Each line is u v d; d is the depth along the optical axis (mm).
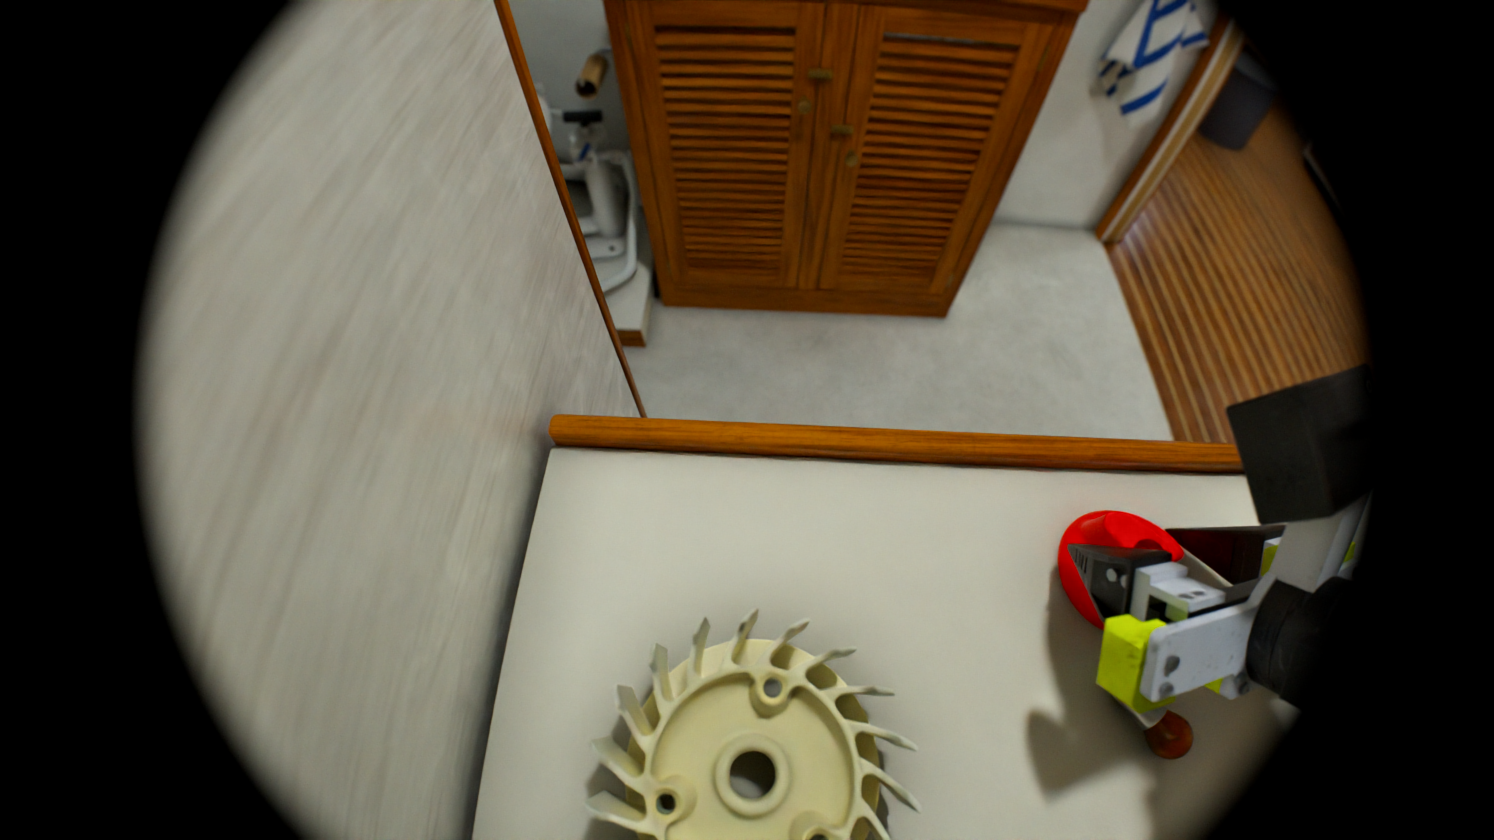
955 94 952
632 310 1395
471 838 235
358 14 145
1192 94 1207
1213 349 1472
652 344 1465
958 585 284
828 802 213
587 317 396
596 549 293
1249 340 1492
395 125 174
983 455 309
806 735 227
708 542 295
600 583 284
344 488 163
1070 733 247
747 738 221
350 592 165
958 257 1307
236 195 114
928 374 1421
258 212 122
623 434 312
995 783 237
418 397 202
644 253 1493
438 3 186
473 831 226
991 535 297
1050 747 244
